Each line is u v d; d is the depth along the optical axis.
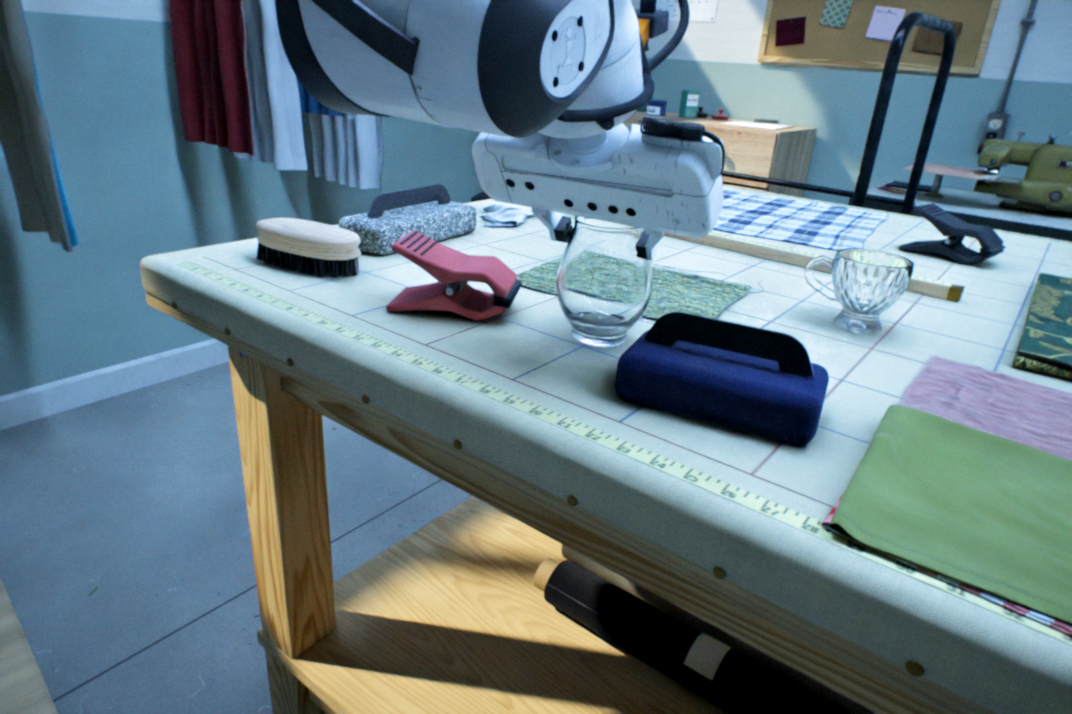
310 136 2.632
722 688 0.944
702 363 0.519
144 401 2.295
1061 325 0.737
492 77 0.340
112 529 1.700
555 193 0.562
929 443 0.487
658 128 0.483
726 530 0.415
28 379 2.113
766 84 3.005
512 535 1.307
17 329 2.052
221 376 2.498
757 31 2.968
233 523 1.749
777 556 0.398
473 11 0.330
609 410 0.527
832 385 0.595
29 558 1.590
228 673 1.336
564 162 0.516
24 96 1.636
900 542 0.390
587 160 0.513
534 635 1.084
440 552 1.250
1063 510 0.423
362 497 1.882
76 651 1.362
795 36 2.866
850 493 0.417
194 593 1.522
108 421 2.165
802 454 0.484
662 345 0.547
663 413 0.528
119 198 2.169
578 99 0.449
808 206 1.389
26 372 2.103
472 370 0.578
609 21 0.387
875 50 2.711
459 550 1.258
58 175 1.690
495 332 0.660
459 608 1.127
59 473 1.898
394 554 1.238
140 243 2.257
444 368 0.577
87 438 2.068
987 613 0.349
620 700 0.984
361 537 1.729
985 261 1.051
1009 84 2.479
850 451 0.492
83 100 2.018
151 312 2.349
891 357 0.663
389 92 0.381
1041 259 1.087
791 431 0.485
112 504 1.789
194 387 2.408
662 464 0.459
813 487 0.446
